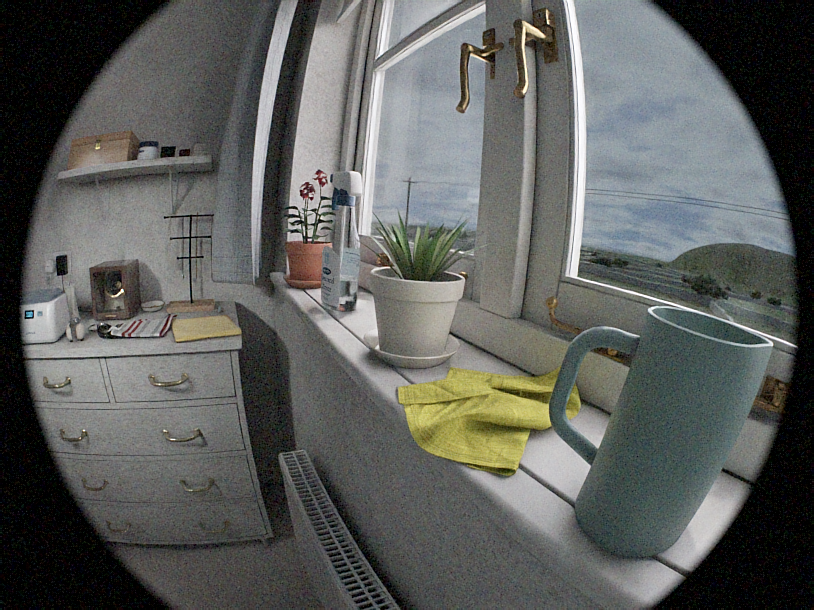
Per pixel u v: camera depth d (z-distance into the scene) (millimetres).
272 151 1077
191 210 987
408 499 401
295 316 885
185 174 941
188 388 741
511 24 362
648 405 137
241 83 703
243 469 860
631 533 130
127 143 677
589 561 137
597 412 314
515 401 302
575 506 183
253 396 1249
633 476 136
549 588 196
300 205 946
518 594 225
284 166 1024
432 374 397
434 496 347
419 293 378
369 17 811
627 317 319
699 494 113
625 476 141
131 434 666
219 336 768
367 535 555
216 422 796
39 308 488
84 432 574
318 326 537
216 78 886
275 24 634
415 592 403
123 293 752
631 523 131
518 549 234
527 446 262
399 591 455
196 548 863
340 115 927
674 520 117
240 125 735
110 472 631
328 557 478
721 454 108
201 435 779
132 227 883
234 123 728
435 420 293
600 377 322
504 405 295
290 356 990
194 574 739
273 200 1127
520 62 324
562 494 202
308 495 634
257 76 716
